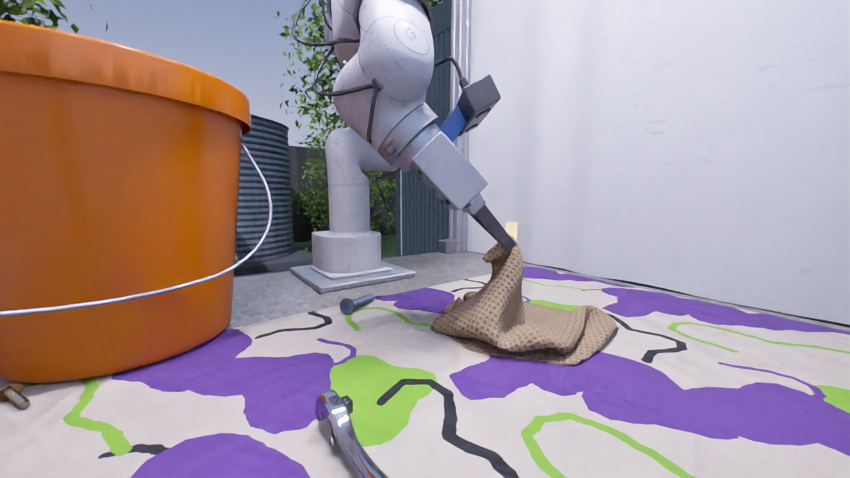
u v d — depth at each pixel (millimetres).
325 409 214
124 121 262
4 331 262
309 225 6151
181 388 275
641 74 594
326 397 219
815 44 430
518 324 378
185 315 325
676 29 551
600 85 639
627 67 606
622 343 367
